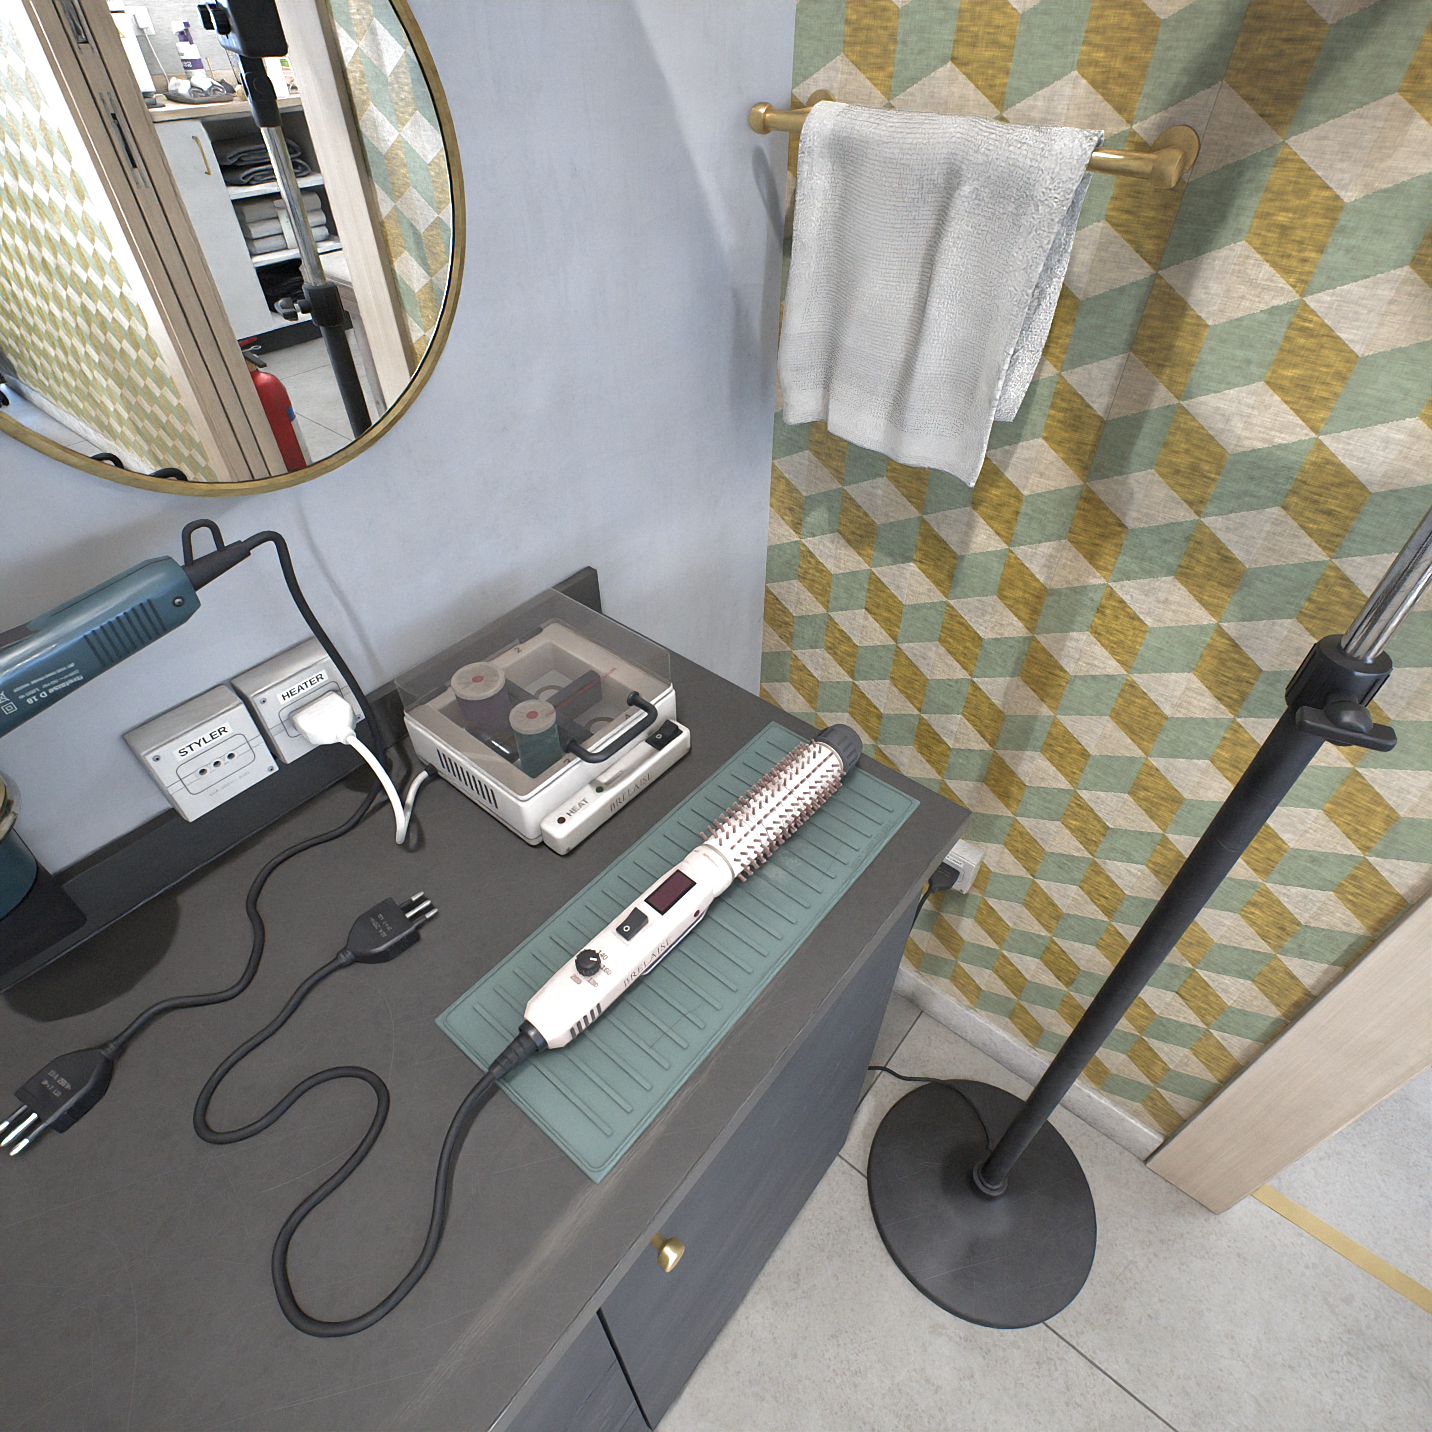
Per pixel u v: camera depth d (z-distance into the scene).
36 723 0.475
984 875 1.105
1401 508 0.598
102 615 0.401
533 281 0.602
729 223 0.732
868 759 0.666
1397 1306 1.076
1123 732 0.849
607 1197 0.431
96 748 0.508
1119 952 1.020
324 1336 0.384
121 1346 0.384
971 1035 1.316
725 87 0.660
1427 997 0.774
